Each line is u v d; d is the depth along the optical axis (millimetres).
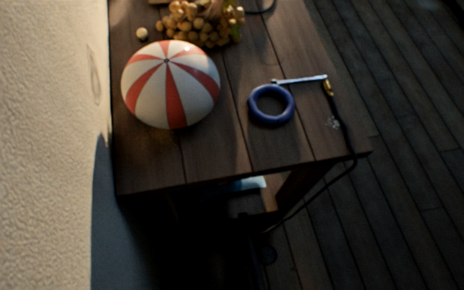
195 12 751
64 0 526
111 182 637
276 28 900
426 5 2321
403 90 1918
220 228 1459
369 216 1525
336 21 2186
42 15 421
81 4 631
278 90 768
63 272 359
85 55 599
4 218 267
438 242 1482
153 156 686
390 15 2246
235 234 1450
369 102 1860
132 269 694
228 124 736
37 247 312
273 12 932
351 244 1456
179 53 629
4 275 254
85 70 583
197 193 1260
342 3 2283
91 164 527
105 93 713
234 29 800
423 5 2319
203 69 633
